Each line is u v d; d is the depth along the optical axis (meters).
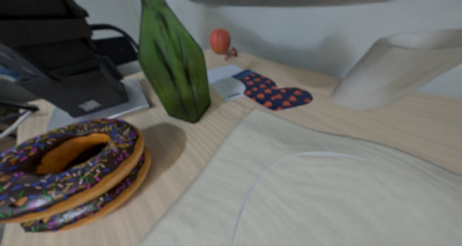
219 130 0.211
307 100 0.255
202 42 0.707
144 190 0.150
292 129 0.203
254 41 0.495
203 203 0.130
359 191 0.126
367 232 0.109
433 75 0.175
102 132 0.139
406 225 0.112
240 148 0.170
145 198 0.145
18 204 0.093
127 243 0.121
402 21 0.280
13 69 0.186
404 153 0.156
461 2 0.249
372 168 0.139
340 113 0.230
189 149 0.187
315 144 0.172
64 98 0.202
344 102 0.238
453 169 0.162
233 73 0.354
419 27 0.275
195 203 0.133
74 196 0.099
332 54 0.365
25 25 0.147
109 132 0.137
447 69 0.171
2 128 0.740
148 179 0.159
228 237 0.105
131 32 1.109
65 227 0.114
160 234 0.117
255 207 0.117
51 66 0.177
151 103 0.268
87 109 0.225
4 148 0.782
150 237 0.118
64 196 0.096
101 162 0.109
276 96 0.268
